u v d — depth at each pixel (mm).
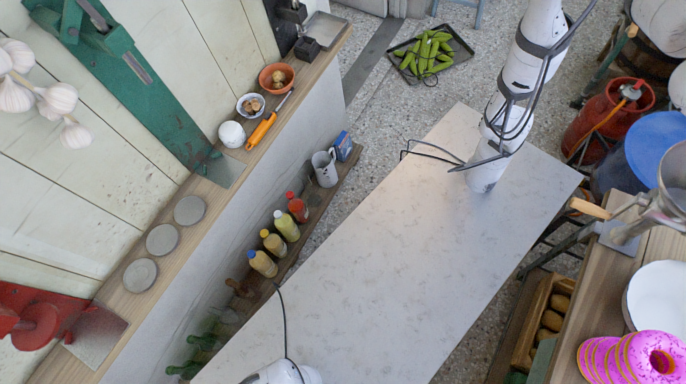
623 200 964
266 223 1664
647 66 1693
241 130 1054
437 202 1116
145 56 781
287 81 1156
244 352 989
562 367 819
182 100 918
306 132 1638
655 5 366
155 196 973
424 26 2383
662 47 369
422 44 2215
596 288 880
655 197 751
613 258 905
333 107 1779
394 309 999
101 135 768
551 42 615
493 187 1108
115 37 618
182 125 940
